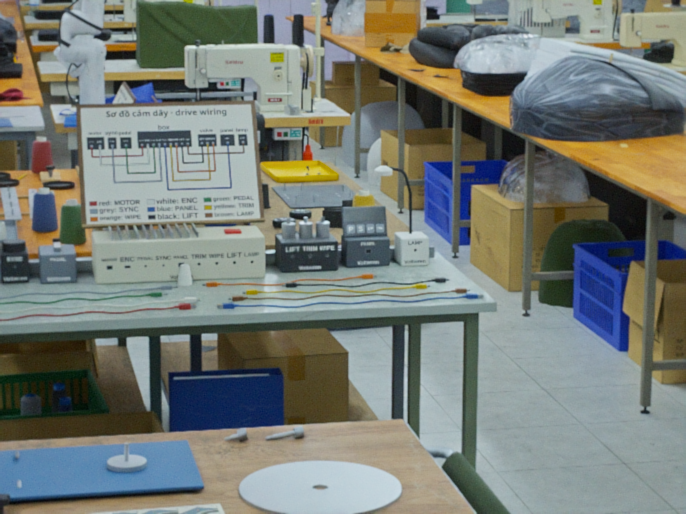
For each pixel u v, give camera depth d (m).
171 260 4.188
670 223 8.235
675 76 7.371
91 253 4.533
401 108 9.164
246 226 4.339
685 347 6.184
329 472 2.704
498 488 5.158
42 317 3.860
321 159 11.019
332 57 15.199
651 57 9.350
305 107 7.503
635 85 6.750
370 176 10.133
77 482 2.636
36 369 5.158
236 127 4.416
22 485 2.622
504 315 7.166
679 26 9.147
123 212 4.304
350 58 15.129
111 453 2.768
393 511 2.554
